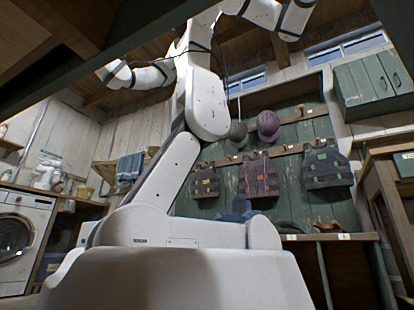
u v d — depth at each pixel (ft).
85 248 1.580
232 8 2.373
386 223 4.316
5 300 5.263
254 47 7.945
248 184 5.592
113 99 10.811
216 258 1.036
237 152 6.623
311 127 5.808
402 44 0.410
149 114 9.792
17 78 1.647
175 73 3.336
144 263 0.784
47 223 6.594
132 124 10.127
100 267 0.818
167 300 0.788
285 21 2.440
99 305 0.741
